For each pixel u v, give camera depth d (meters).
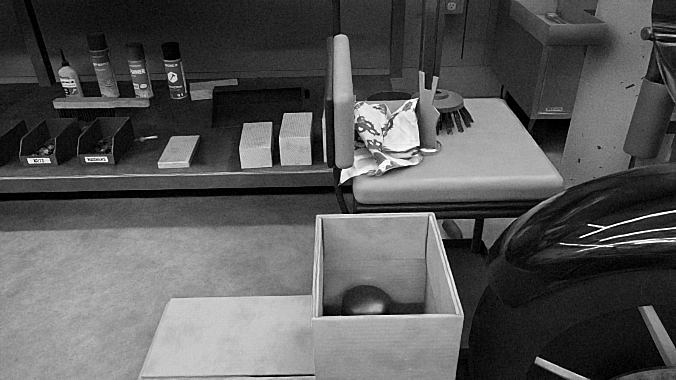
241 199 1.757
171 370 0.784
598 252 0.559
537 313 0.658
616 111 1.198
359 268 0.810
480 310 0.753
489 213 0.871
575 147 1.318
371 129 0.927
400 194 0.843
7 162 1.589
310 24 2.310
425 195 0.844
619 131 1.213
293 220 1.645
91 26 2.310
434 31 1.298
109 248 1.543
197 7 2.270
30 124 1.830
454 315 0.584
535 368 0.758
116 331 1.261
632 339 0.650
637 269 0.537
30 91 2.113
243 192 1.796
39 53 2.090
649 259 0.528
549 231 0.609
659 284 0.558
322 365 0.622
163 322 0.868
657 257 0.523
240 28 2.318
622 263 0.544
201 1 2.257
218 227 1.622
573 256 0.578
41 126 1.658
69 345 1.227
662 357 0.636
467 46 2.364
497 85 2.461
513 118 1.034
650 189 0.553
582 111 1.274
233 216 1.672
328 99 0.772
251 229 1.609
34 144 1.617
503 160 0.888
